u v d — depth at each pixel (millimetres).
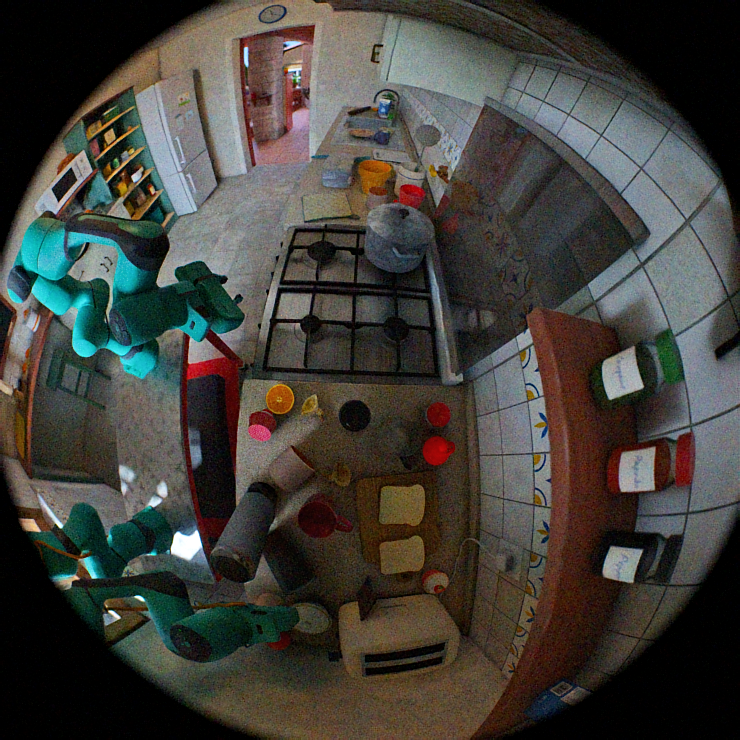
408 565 440
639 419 165
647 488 87
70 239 107
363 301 713
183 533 473
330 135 1159
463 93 324
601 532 119
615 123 88
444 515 523
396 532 479
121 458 492
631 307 181
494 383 515
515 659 160
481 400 567
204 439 977
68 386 779
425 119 902
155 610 102
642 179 102
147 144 814
